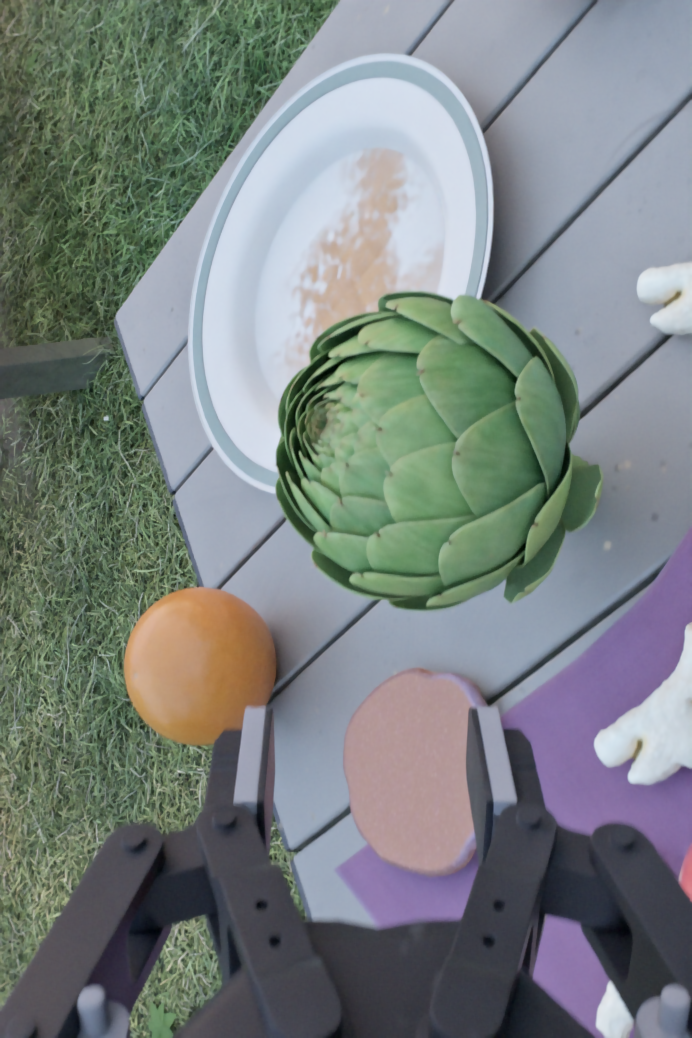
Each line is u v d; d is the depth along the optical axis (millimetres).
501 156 512
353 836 524
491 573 377
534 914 214
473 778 269
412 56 565
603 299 461
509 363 364
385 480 355
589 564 450
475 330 364
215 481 638
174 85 2053
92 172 2242
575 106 485
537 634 463
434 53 553
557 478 376
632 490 440
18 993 199
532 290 489
